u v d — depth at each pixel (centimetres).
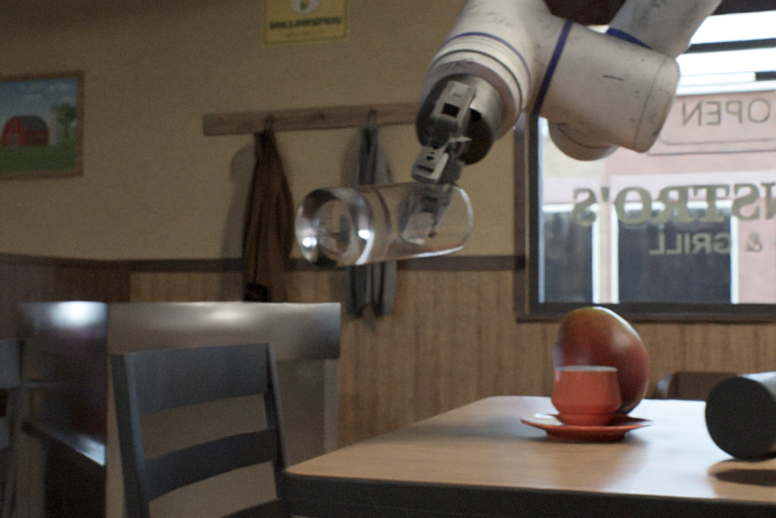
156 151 468.8
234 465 138.4
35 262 406.4
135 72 473.8
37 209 487.5
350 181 439.1
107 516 237.8
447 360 422.9
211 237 458.5
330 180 441.9
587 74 102.8
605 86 102.6
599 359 114.5
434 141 87.6
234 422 253.1
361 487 81.9
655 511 74.9
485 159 421.2
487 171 420.7
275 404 148.1
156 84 470.1
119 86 476.2
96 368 264.5
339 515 82.4
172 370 126.6
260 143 441.3
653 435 109.3
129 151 473.2
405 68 433.4
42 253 485.6
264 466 256.5
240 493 253.3
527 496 77.8
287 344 259.5
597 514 76.1
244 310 254.3
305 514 83.3
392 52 435.4
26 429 325.5
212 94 461.1
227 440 136.6
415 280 428.4
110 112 477.1
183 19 467.1
